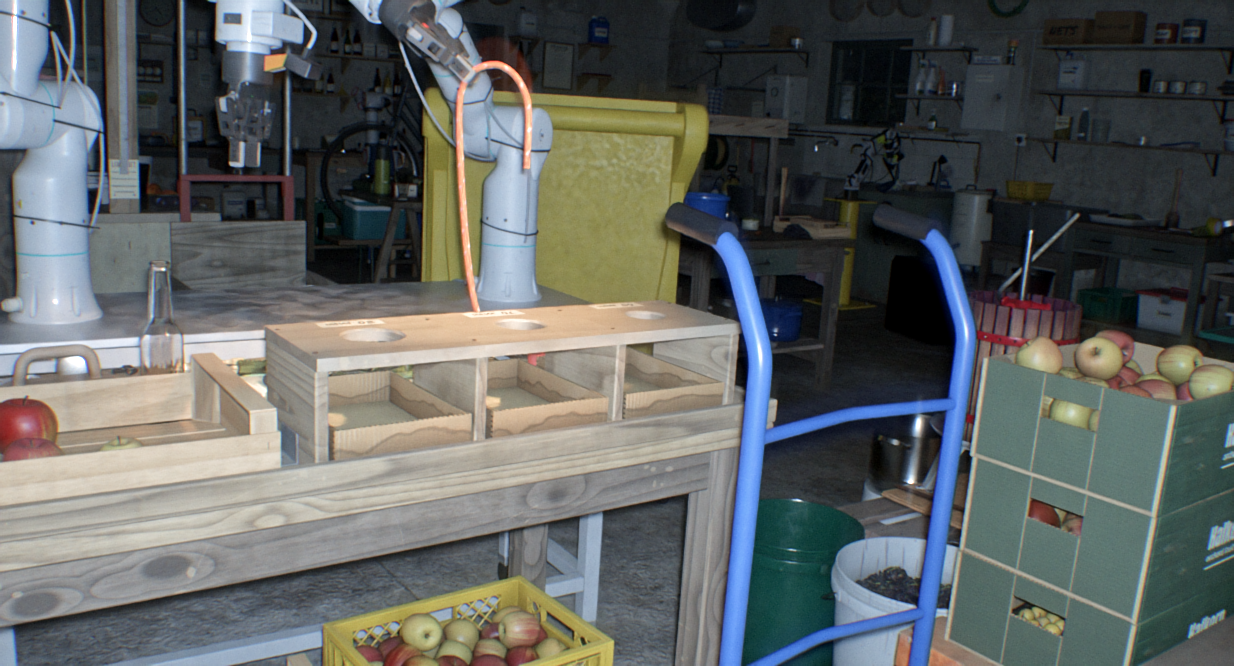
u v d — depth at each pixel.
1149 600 1.407
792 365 5.580
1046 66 7.139
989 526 1.590
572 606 2.683
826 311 4.987
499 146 2.258
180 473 1.116
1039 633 1.524
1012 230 6.861
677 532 3.214
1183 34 6.170
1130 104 6.668
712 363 1.615
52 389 1.295
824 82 8.960
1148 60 6.546
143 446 1.160
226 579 1.182
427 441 1.307
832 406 4.798
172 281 3.234
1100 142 6.613
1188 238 5.797
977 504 1.606
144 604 2.528
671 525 3.267
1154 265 6.618
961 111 7.738
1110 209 6.837
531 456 1.349
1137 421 1.380
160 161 7.928
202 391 1.393
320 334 1.322
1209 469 1.442
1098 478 1.431
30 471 1.029
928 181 8.023
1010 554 1.562
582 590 2.386
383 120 8.735
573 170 3.114
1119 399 1.399
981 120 7.392
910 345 6.305
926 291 6.295
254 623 2.479
